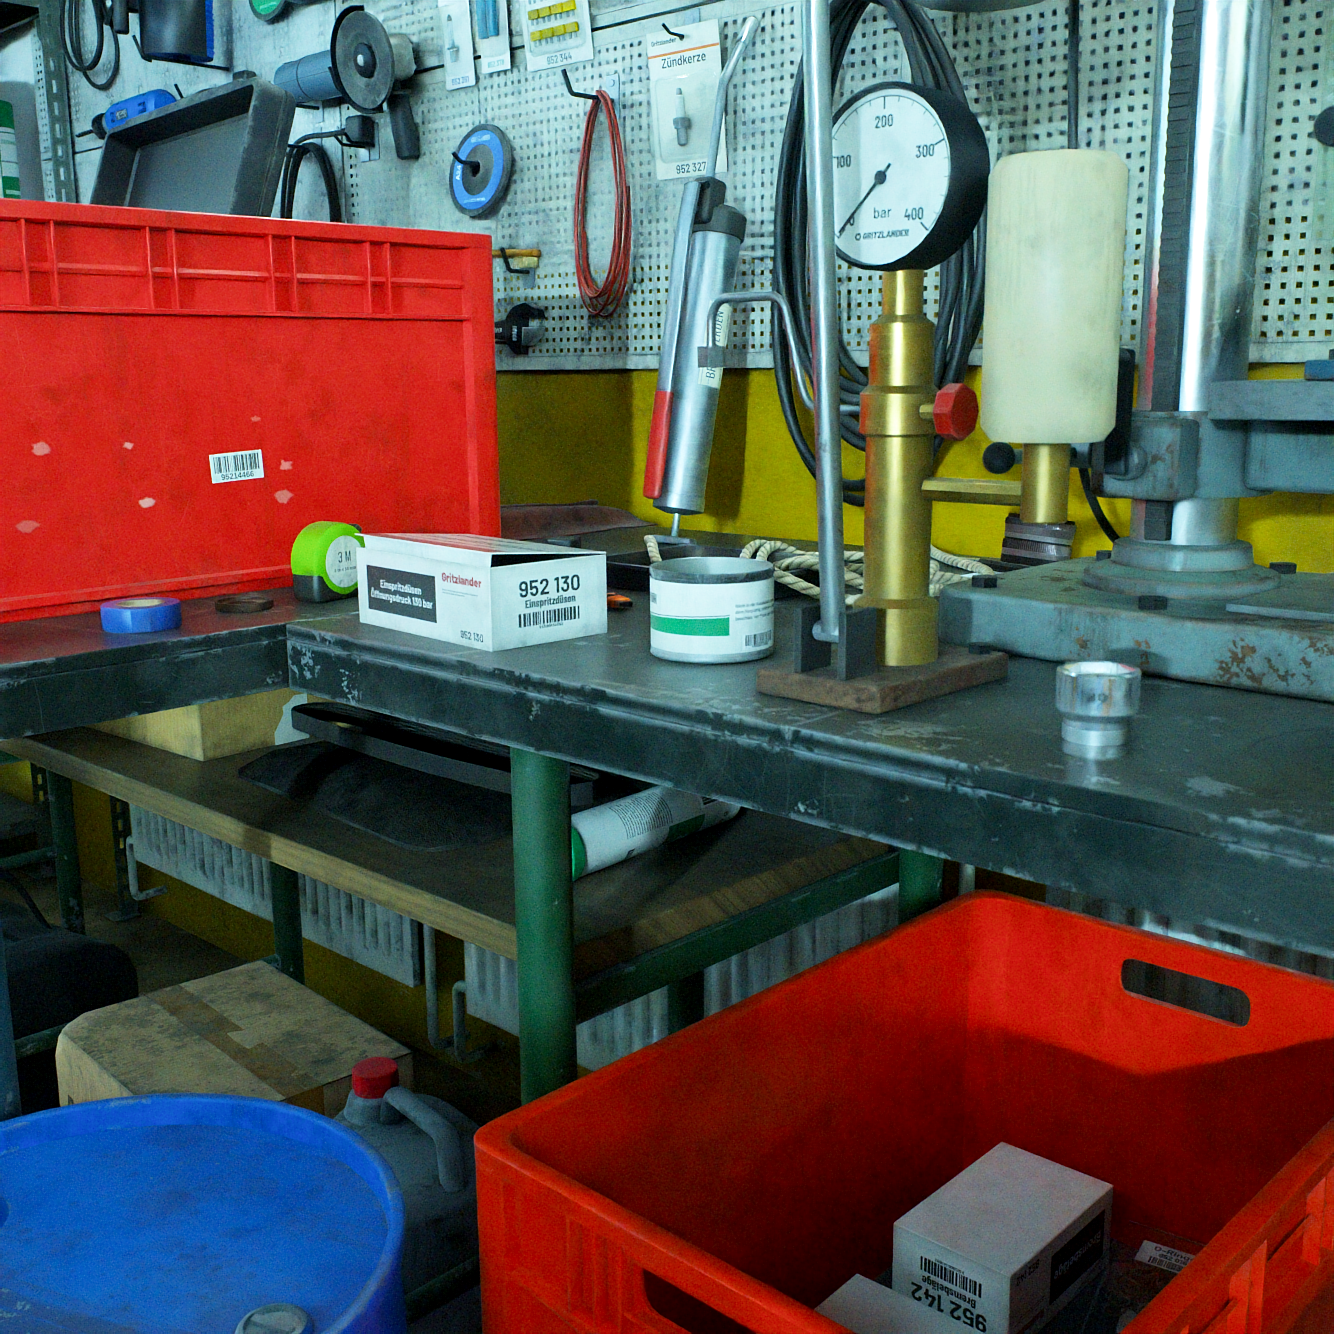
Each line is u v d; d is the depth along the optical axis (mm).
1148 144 1316
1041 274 752
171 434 1216
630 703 874
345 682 1084
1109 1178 1261
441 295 1396
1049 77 1388
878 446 855
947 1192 1145
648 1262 799
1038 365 761
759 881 1268
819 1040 1146
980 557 1476
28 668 995
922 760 733
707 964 1217
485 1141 894
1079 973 1251
